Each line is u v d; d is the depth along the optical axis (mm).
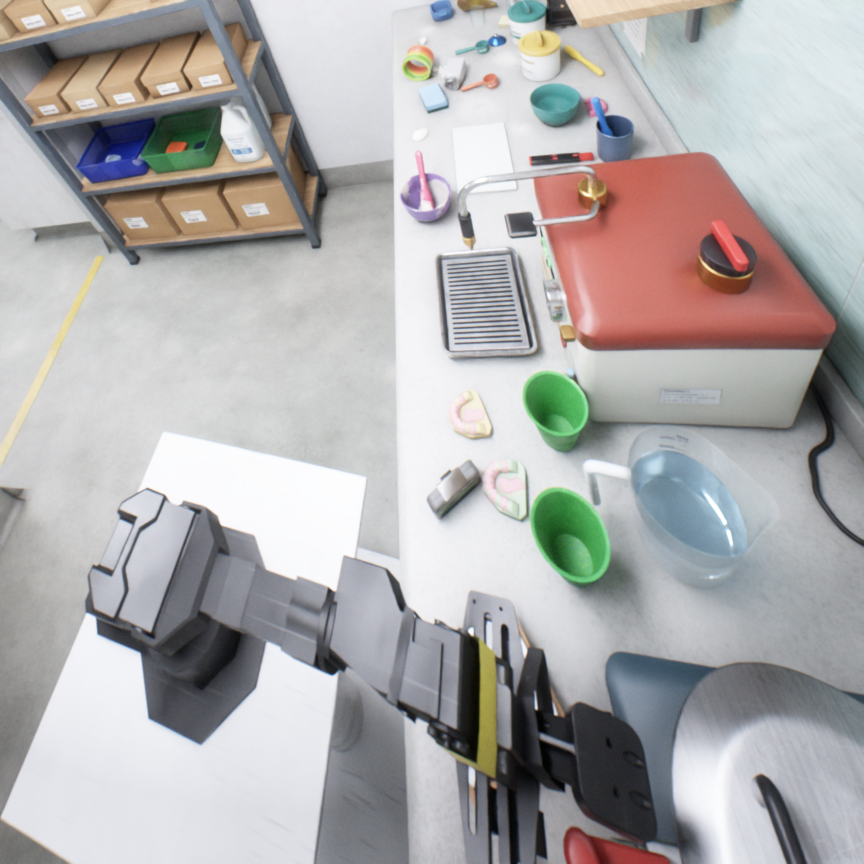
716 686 481
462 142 1343
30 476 1915
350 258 2243
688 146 1072
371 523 1520
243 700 764
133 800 734
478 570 728
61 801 754
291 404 1839
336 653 441
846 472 712
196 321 2217
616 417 787
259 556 870
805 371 660
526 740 427
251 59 1975
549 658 657
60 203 2665
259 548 885
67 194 2616
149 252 2609
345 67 2162
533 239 1084
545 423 826
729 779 444
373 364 1865
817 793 431
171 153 2122
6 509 1817
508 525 753
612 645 652
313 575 840
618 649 649
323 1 1994
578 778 405
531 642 669
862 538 669
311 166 2455
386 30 2038
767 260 672
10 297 2644
